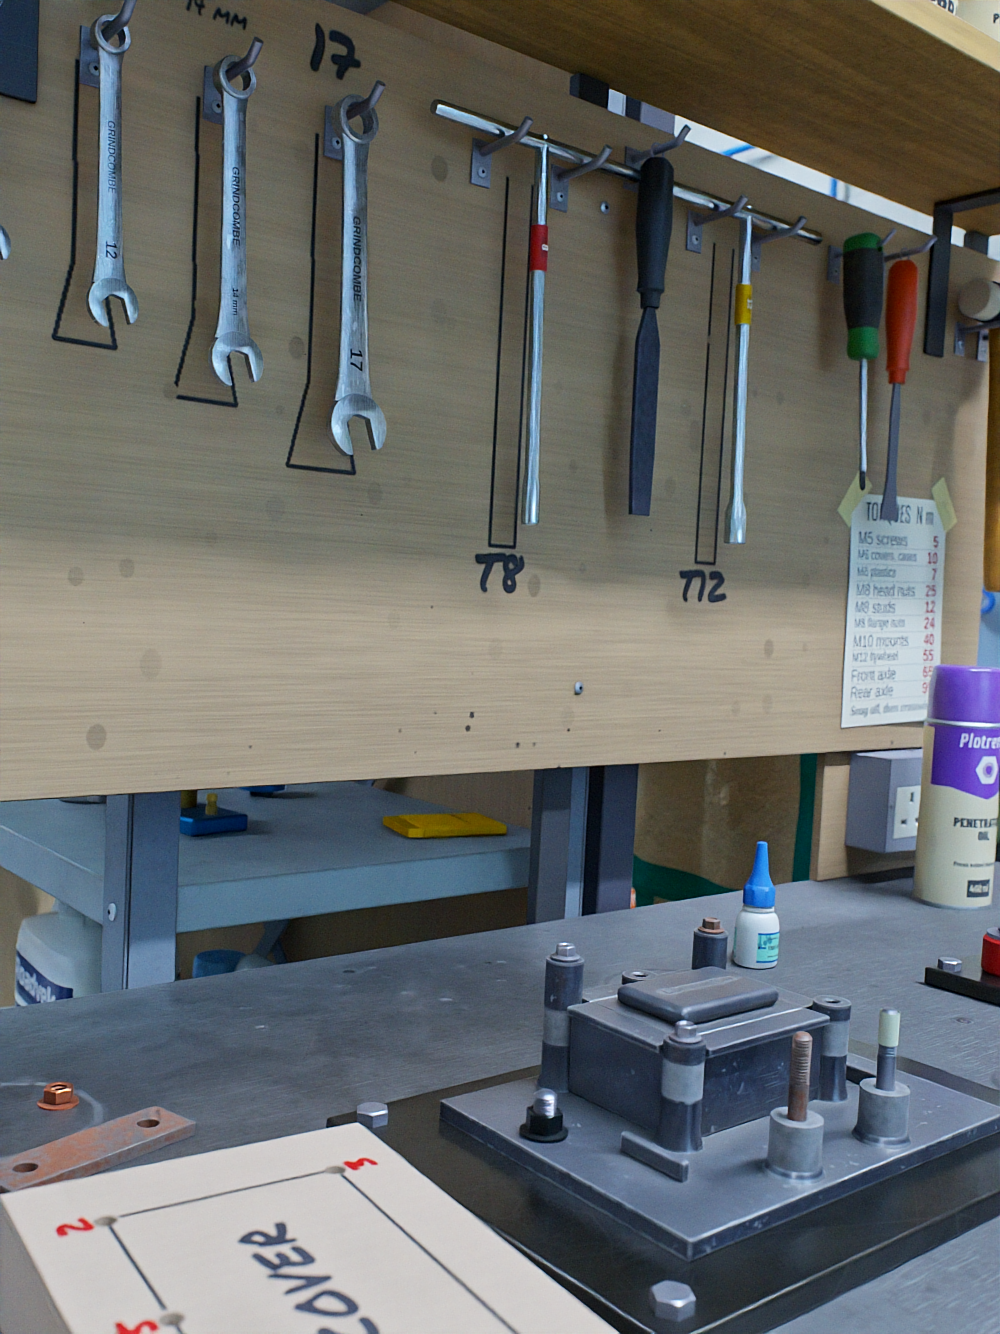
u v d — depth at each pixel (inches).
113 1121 22.25
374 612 32.95
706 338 39.91
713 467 40.56
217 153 29.30
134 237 28.23
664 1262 17.95
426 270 33.15
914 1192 20.53
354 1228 16.08
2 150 26.35
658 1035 21.70
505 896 45.47
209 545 29.93
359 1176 17.51
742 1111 22.05
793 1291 17.46
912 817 46.57
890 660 47.30
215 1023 28.15
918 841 43.84
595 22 33.67
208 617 30.05
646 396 36.85
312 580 31.73
